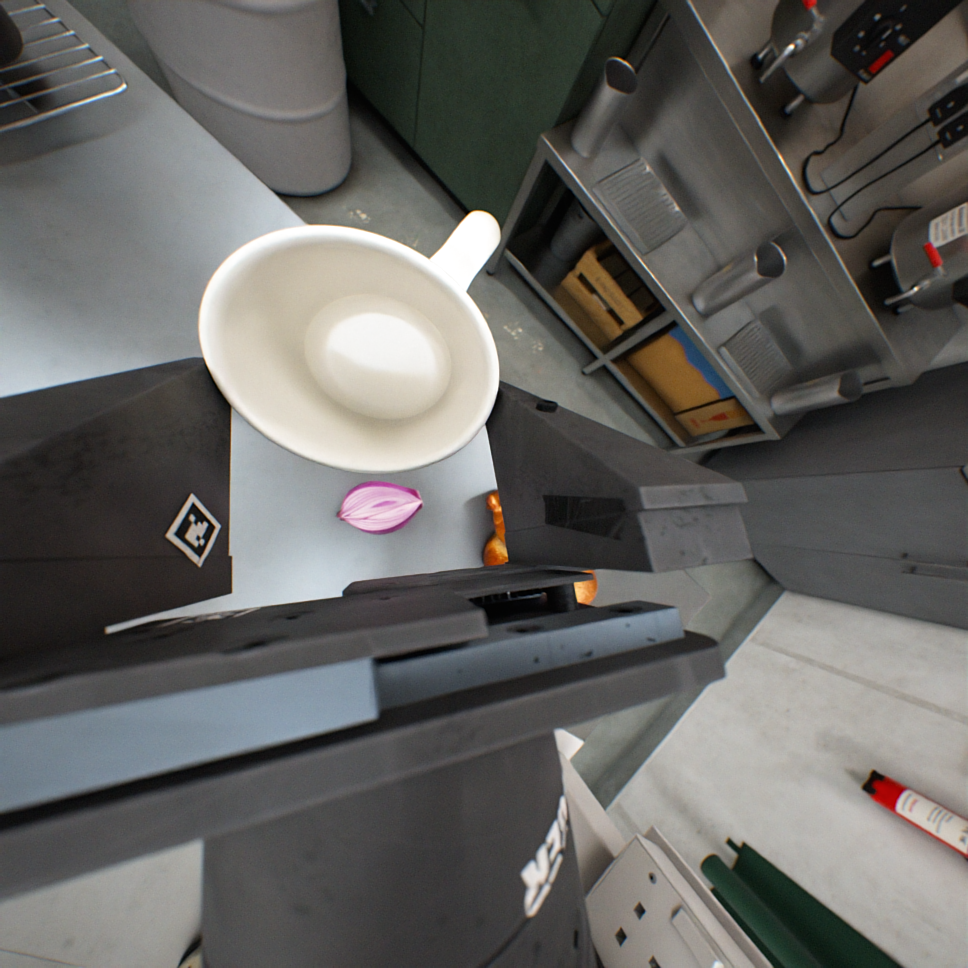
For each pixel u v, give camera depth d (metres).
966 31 0.683
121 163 0.277
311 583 0.332
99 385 0.061
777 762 1.240
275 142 0.908
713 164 0.840
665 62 0.752
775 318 1.037
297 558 0.327
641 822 1.337
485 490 0.386
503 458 0.109
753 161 0.796
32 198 0.261
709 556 0.057
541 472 0.085
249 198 0.306
